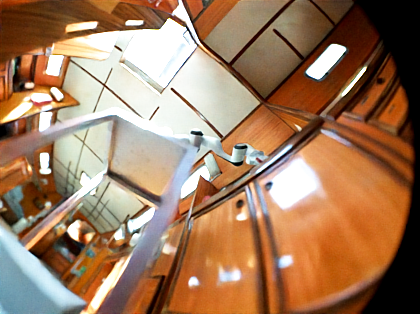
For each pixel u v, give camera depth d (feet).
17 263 0.442
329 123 1.118
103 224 11.876
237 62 3.728
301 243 0.714
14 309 0.240
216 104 4.603
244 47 3.097
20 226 7.609
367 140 0.570
